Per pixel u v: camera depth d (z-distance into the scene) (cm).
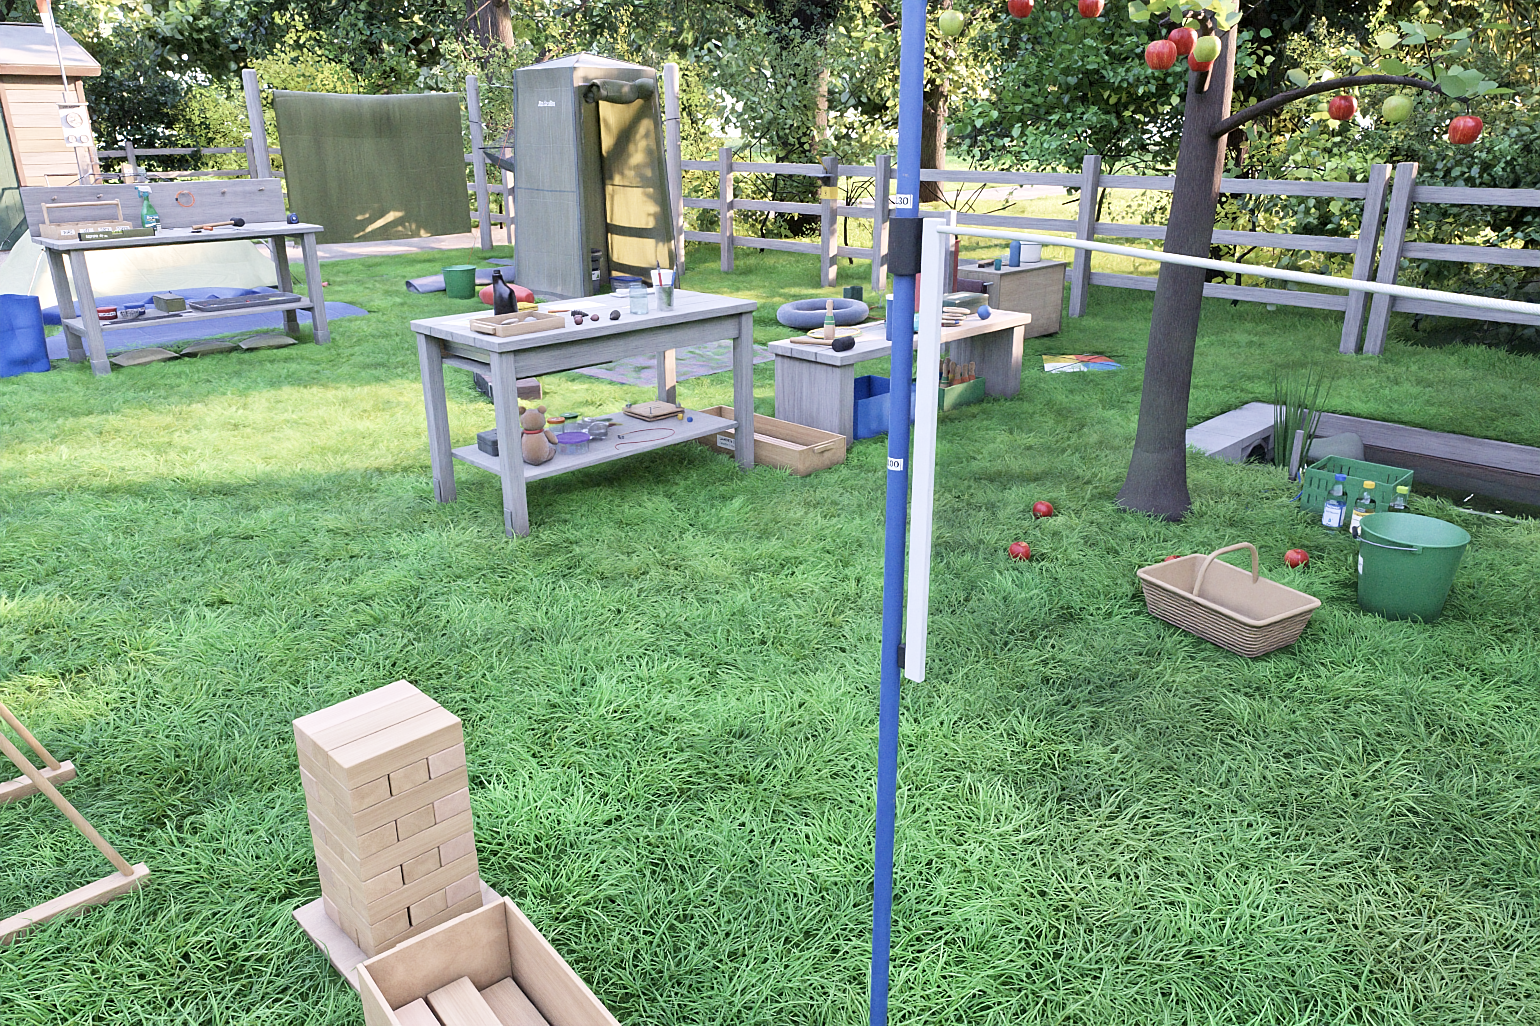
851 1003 178.3
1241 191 708.7
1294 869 207.3
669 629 315.4
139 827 226.2
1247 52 847.9
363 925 188.1
